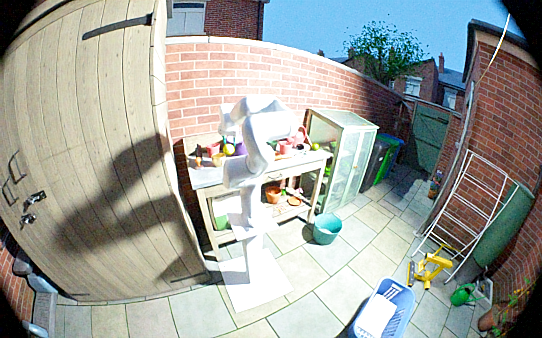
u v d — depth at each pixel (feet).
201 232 5.309
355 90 6.431
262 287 3.675
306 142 5.302
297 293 3.547
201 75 3.407
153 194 2.090
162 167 2.018
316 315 2.935
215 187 3.240
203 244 4.857
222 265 4.204
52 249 1.007
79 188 1.325
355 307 2.967
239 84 4.014
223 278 3.825
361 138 5.160
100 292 1.942
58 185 1.053
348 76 5.828
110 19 0.691
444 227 3.910
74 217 1.342
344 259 4.457
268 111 1.683
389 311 2.373
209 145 4.053
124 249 2.090
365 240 5.082
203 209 3.296
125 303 2.367
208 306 3.046
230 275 3.936
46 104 0.588
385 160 7.566
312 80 5.082
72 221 1.324
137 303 2.524
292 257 4.632
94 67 0.912
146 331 1.931
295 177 6.835
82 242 1.509
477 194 2.565
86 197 1.437
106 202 1.672
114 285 2.156
